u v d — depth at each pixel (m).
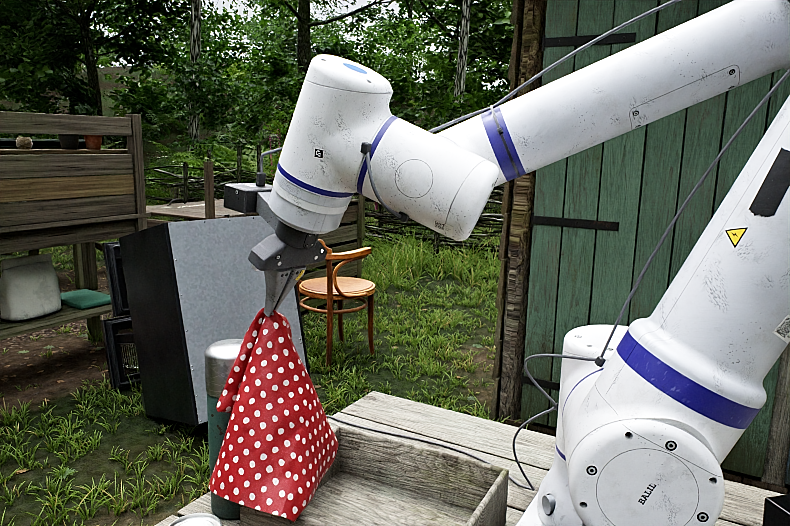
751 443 2.287
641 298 2.401
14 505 2.232
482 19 23.484
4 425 2.834
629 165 2.348
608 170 2.388
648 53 0.758
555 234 2.529
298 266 0.837
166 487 2.330
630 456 0.657
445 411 1.337
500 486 0.895
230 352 0.895
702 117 2.202
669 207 2.301
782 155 0.621
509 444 1.196
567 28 2.382
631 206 2.367
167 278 2.604
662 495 0.657
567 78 0.798
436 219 0.705
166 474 2.457
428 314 4.819
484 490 0.946
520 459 1.140
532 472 1.095
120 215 3.526
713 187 2.219
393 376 3.530
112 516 2.178
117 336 3.241
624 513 0.670
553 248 2.543
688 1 2.169
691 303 0.662
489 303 5.189
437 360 3.712
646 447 0.652
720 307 0.641
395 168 0.693
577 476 0.675
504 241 2.693
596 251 2.458
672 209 2.297
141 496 2.303
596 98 0.770
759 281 0.623
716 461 0.647
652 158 2.305
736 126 2.155
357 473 1.050
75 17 18.199
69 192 3.258
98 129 3.351
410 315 4.722
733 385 0.638
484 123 0.816
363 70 0.725
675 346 0.662
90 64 18.353
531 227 2.629
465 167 0.690
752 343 0.635
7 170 2.978
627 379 0.688
